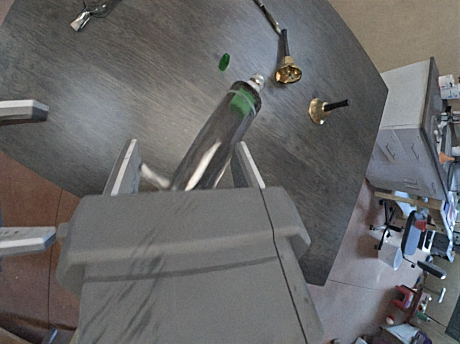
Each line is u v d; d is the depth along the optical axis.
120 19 0.265
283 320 0.055
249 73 0.431
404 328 3.011
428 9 0.549
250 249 0.068
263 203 0.081
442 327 2.955
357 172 0.680
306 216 0.587
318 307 1.802
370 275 2.229
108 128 0.301
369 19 0.776
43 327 0.626
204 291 0.053
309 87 0.522
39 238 0.063
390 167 1.274
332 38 0.536
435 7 0.520
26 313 0.559
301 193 0.564
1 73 0.137
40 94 0.206
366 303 2.329
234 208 0.074
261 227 0.073
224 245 0.064
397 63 0.922
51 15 0.177
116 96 0.298
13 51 0.144
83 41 0.235
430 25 0.606
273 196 0.086
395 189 1.587
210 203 0.071
